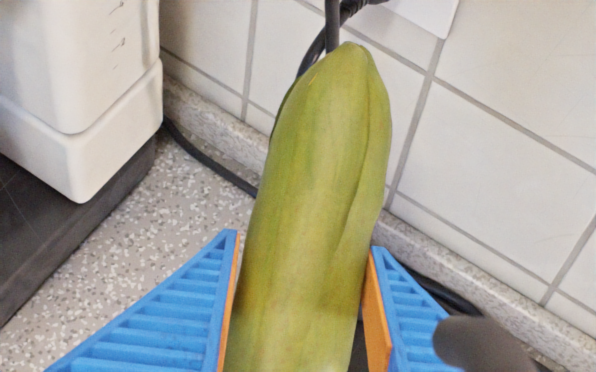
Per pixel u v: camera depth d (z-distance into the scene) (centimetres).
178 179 69.5
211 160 69.8
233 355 28.5
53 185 62.7
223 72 66.4
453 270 64.7
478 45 51.9
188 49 66.9
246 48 63.2
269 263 28.5
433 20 51.8
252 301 28.5
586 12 46.7
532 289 63.3
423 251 65.1
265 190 29.4
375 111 29.4
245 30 62.0
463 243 64.1
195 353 22.3
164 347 22.9
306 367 28.2
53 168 61.0
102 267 65.5
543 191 56.6
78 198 62.3
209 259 27.9
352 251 29.0
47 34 50.7
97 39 53.2
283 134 29.5
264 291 28.4
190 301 25.3
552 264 60.5
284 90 63.9
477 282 64.2
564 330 63.0
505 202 59.1
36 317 63.3
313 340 28.3
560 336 62.9
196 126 70.5
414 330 25.5
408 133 59.8
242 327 28.5
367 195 29.1
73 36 51.1
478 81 53.6
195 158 70.1
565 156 53.7
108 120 59.4
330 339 28.6
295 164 28.9
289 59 61.5
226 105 68.8
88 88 55.2
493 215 60.5
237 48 63.7
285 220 28.7
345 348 29.0
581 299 61.2
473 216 61.7
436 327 10.2
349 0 48.1
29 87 55.6
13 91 57.1
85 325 63.3
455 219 62.9
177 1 64.0
